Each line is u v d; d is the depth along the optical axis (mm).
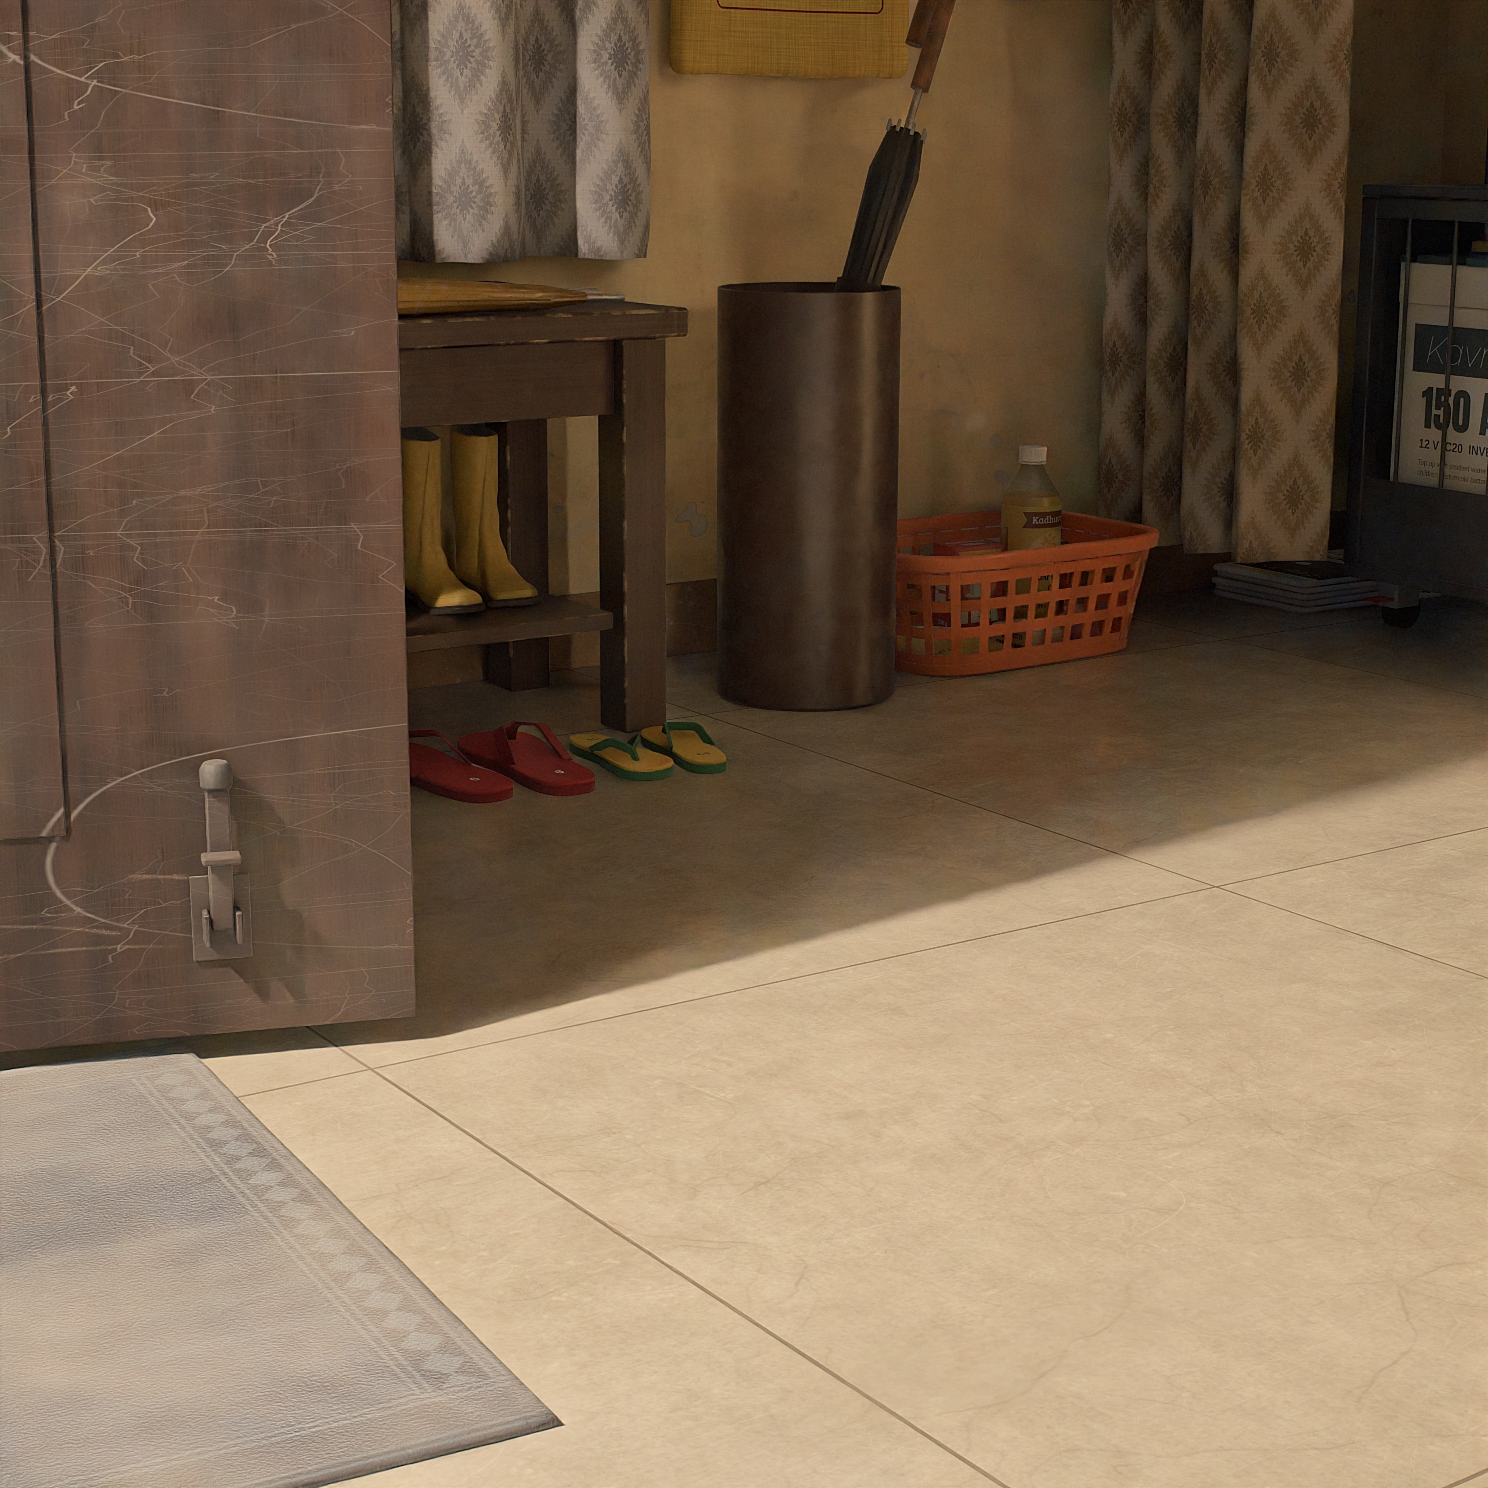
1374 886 2209
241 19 1632
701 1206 1547
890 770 2606
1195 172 3152
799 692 2859
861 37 3077
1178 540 3331
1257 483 3160
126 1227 1498
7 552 1664
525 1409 1287
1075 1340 1375
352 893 1783
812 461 2799
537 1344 1369
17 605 1673
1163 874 2244
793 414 2789
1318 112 3080
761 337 2783
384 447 1719
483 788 2472
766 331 2778
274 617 1724
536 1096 1722
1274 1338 1377
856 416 2801
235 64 1637
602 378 2675
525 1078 1755
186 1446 1247
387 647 1750
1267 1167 1606
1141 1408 1301
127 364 1661
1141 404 3354
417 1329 1373
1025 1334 1382
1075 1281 1446
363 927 1790
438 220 2767
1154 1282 1445
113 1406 1286
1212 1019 1876
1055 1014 1886
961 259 3307
